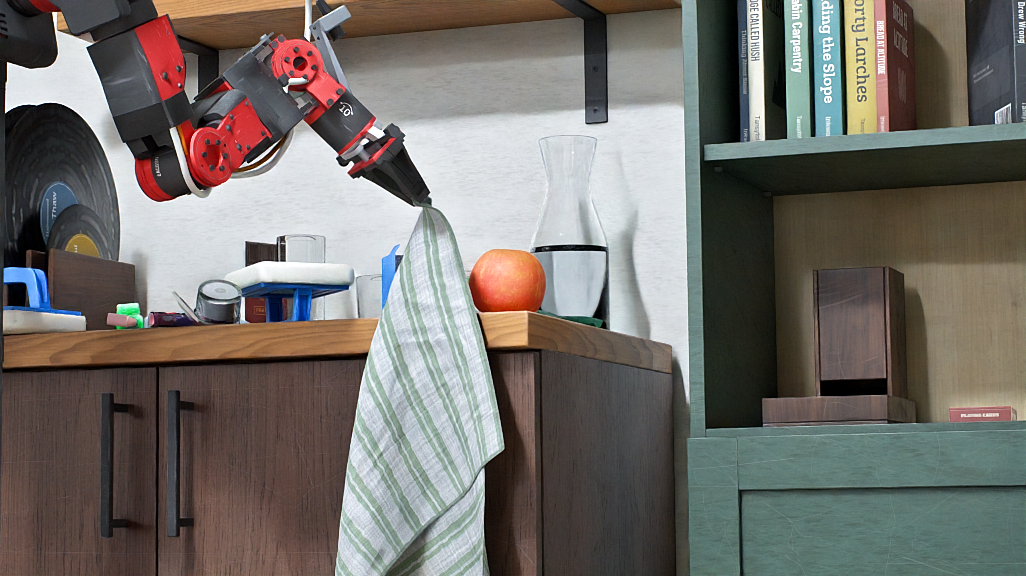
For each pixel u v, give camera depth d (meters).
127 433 2.634
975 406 2.785
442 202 3.088
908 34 2.769
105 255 3.016
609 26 3.029
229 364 2.597
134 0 2.308
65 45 3.313
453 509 2.481
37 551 2.660
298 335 2.546
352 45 3.155
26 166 2.910
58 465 2.661
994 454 2.434
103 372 2.652
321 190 3.151
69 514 2.650
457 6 2.971
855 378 2.710
